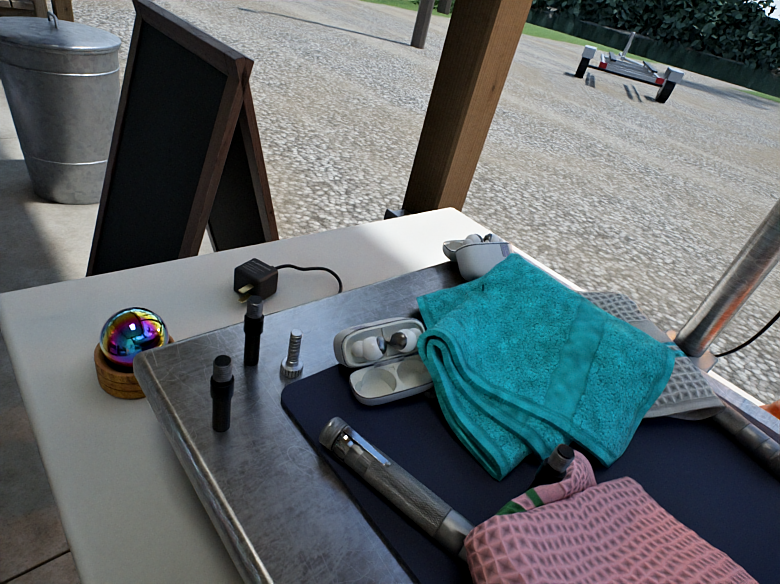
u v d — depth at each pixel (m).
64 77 1.664
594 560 0.224
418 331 0.321
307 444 0.282
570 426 0.296
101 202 1.230
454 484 0.277
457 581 0.233
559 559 0.212
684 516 0.293
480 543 0.203
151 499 0.322
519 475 0.292
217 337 0.338
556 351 0.330
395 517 0.253
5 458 1.064
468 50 0.764
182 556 0.297
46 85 1.660
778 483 0.332
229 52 0.785
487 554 0.200
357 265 0.618
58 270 1.608
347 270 0.603
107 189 1.199
